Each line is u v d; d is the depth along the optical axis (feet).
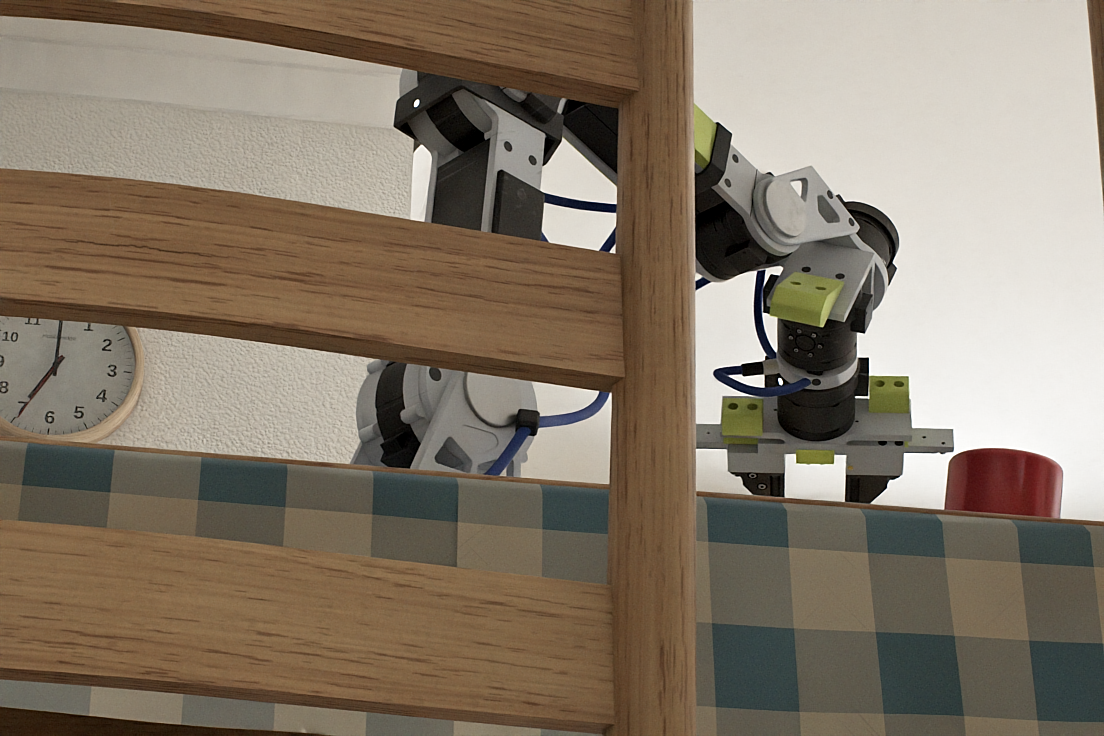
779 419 4.891
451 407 3.652
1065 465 18.057
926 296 15.016
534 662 2.171
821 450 4.850
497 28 2.391
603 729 2.191
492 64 2.372
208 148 12.159
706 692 2.671
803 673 2.710
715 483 18.507
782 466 4.949
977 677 2.751
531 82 2.407
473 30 2.379
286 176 12.181
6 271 2.143
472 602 2.176
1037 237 14.153
